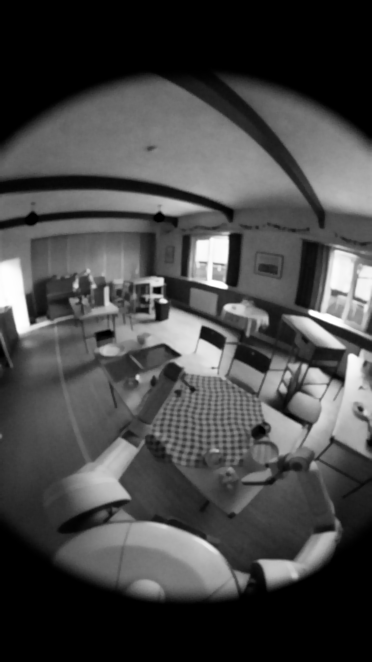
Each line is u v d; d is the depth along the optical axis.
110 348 1.751
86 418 1.716
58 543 0.435
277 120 0.553
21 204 1.693
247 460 0.710
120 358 1.624
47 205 2.227
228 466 0.743
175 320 4.780
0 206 1.371
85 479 0.245
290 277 3.126
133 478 1.179
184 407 1.142
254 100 0.415
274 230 3.034
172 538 0.156
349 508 0.627
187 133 0.928
